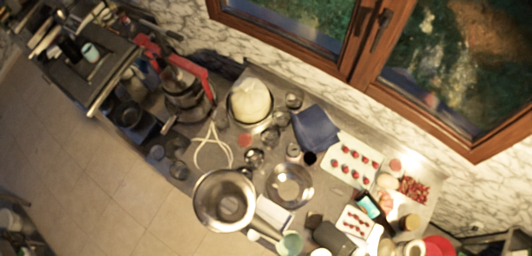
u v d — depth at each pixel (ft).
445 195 4.493
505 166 2.805
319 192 3.987
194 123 5.387
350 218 3.838
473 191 3.778
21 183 7.061
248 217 2.896
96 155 7.359
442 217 5.325
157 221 6.738
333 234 3.379
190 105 5.053
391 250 3.371
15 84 8.518
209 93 4.557
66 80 4.660
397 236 3.725
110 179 7.115
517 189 2.916
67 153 7.399
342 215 3.856
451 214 4.938
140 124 6.854
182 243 6.554
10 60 8.687
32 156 7.388
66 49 4.297
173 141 5.934
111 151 7.392
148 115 6.933
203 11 4.076
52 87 8.287
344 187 4.001
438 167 3.850
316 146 4.122
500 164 2.855
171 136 6.440
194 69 3.999
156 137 7.502
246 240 6.574
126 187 7.039
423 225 3.755
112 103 7.060
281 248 3.681
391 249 3.378
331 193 3.978
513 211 3.345
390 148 4.179
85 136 7.573
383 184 3.842
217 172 3.029
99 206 6.855
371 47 2.566
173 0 4.211
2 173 7.180
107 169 7.213
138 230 6.652
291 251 3.671
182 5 4.217
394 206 3.878
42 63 5.035
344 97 4.020
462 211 4.537
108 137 7.540
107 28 5.167
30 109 8.028
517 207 3.192
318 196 3.969
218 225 2.905
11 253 3.915
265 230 3.158
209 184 3.049
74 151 7.415
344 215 3.856
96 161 7.297
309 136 4.194
